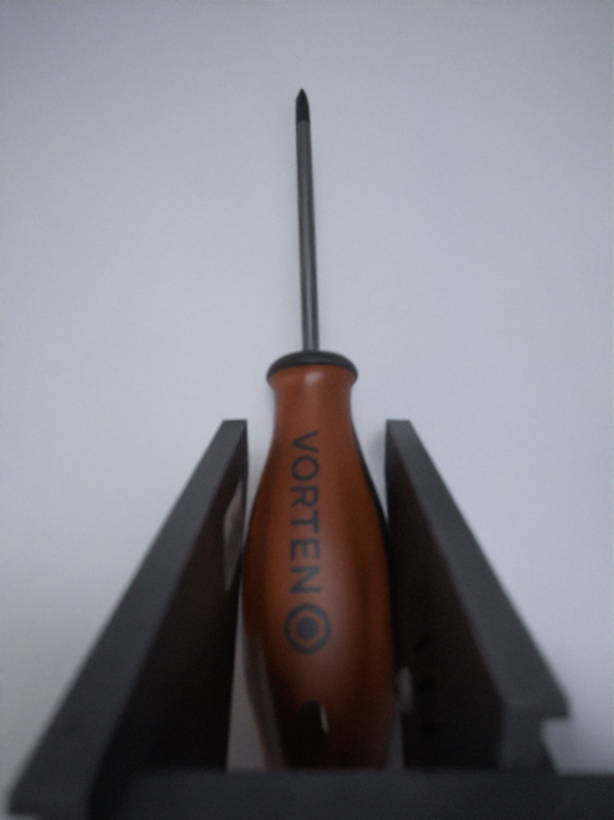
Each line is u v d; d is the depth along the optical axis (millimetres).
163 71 161
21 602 122
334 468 100
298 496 97
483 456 119
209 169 149
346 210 140
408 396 125
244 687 112
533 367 123
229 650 88
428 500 73
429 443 121
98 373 136
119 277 143
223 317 136
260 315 135
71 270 145
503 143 140
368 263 135
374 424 124
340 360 108
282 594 91
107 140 156
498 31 150
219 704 79
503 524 115
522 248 132
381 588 94
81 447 131
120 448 130
